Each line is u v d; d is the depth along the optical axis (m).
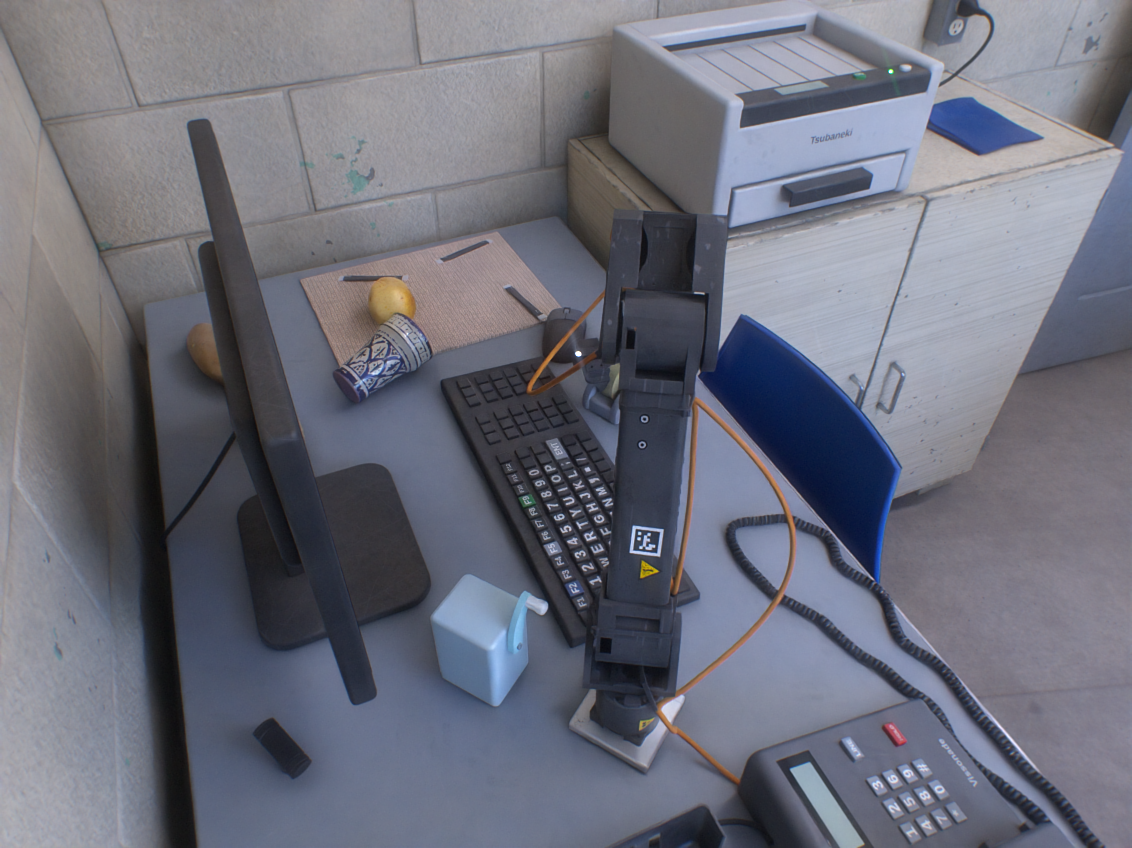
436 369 1.157
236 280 0.601
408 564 0.889
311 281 1.314
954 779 0.701
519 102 1.362
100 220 1.213
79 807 0.567
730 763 0.742
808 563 0.908
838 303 1.350
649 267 0.629
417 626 0.848
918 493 1.969
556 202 1.512
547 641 0.835
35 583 0.606
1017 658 1.651
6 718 0.497
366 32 1.199
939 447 1.802
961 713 0.778
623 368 0.607
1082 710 1.569
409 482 0.997
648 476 0.639
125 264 1.268
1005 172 1.349
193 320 1.243
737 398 1.208
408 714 0.777
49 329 0.845
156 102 1.145
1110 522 1.912
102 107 1.123
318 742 0.757
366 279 1.310
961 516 1.926
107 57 1.089
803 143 1.139
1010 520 1.917
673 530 0.654
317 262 1.395
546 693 0.793
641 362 0.611
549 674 0.808
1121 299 2.217
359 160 1.314
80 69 1.085
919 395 1.632
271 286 1.311
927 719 0.746
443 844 0.691
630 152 1.336
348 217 1.367
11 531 0.594
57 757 0.555
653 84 1.209
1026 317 1.611
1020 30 1.707
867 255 1.304
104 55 1.086
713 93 1.077
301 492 0.511
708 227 0.607
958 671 1.629
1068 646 1.671
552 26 1.304
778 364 1.121
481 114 1.348
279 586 0.868
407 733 0.763
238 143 1.224
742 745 0.755
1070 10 1.728
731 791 0.724
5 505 0.592
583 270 1.346
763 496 0.981
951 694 0.792
